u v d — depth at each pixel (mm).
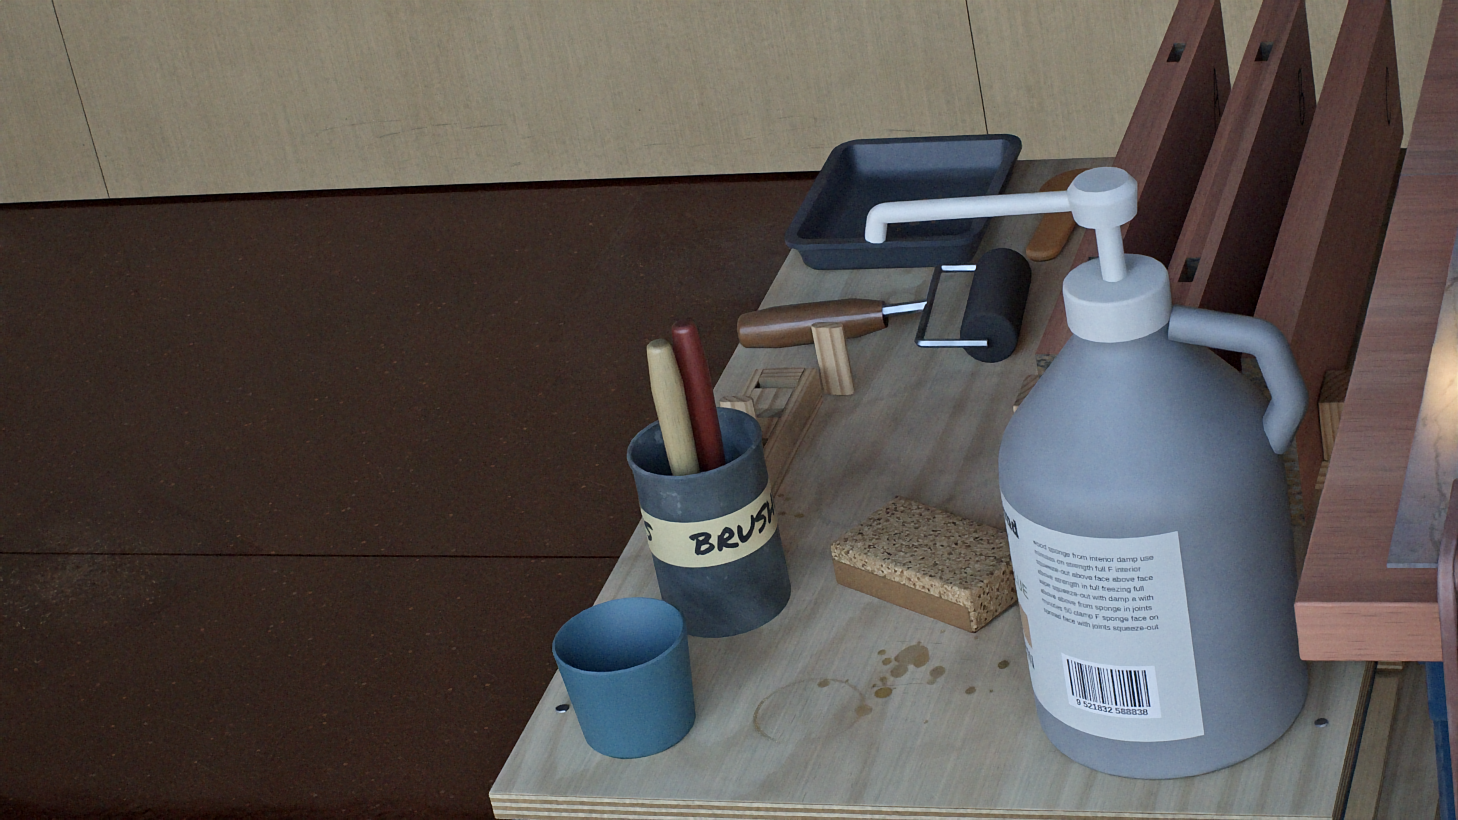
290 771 3171
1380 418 1303
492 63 4147
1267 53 2204
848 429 2120
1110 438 1660
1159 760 1726
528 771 1855
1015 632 1886
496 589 3391
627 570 2021
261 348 3966
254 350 3965
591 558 3410
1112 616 1687
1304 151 2050
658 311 3858
